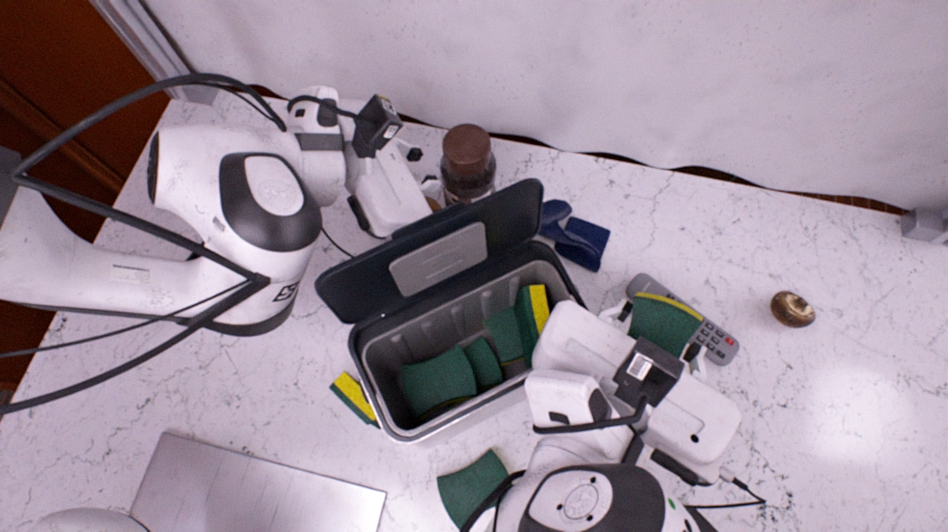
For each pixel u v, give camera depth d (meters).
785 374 0.731
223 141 0.485
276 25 0.756
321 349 0.756
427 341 0.672
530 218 0.570
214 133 0.485
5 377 1.356
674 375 0.412
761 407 0.715
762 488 0.677
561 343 0.504
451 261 0.548
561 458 0.421
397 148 0.659
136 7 0.764
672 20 0.609
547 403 0.439
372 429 0.714
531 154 0.872
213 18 0.797
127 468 0.699
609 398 0.487
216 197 0.453
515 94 0.792
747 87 0.681
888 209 1.785
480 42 0.703
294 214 0.460
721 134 0.778
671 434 0.464
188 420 0.722
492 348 0.741
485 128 0.882
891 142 0.701
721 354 0.724
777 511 0.666
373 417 0.637
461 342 0.744
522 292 0.640
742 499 0.672
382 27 0.728
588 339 0.512
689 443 0.461
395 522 0.670
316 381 0.739
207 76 0.427
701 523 0.338
